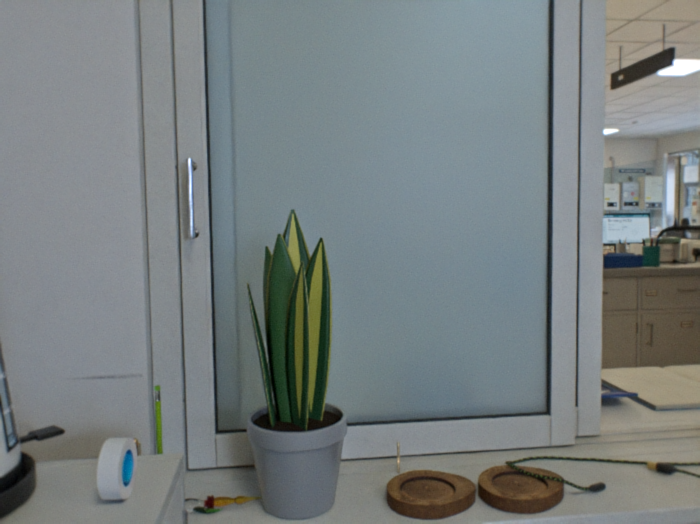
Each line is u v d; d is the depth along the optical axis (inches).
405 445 38.98
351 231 38.00
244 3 36.29
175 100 36.34
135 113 33.89
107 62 33.53
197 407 37.15
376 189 38.02
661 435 42.45
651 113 383.34
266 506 31.80
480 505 32.45
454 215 38.77
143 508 21.58
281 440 30.08
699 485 34.47
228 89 36.50
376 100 37.66
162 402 36.20
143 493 22.79
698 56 248.15
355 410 38.78
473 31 38.15
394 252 38.43
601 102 40.63
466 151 38.60
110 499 21.93
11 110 33.07
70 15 33.13
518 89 38.76
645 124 428.33
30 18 32.89
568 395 40.18
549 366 40.05
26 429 34.25
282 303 31.59
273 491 31.05
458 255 38.97
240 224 37.11
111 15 33.40
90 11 33.25
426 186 38.42
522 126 38.95
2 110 33.01
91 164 33.77
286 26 36.69
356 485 35.12
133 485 23.07
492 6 38.20
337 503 32.91
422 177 38.35
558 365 39.95
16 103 33.07
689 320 114.24
